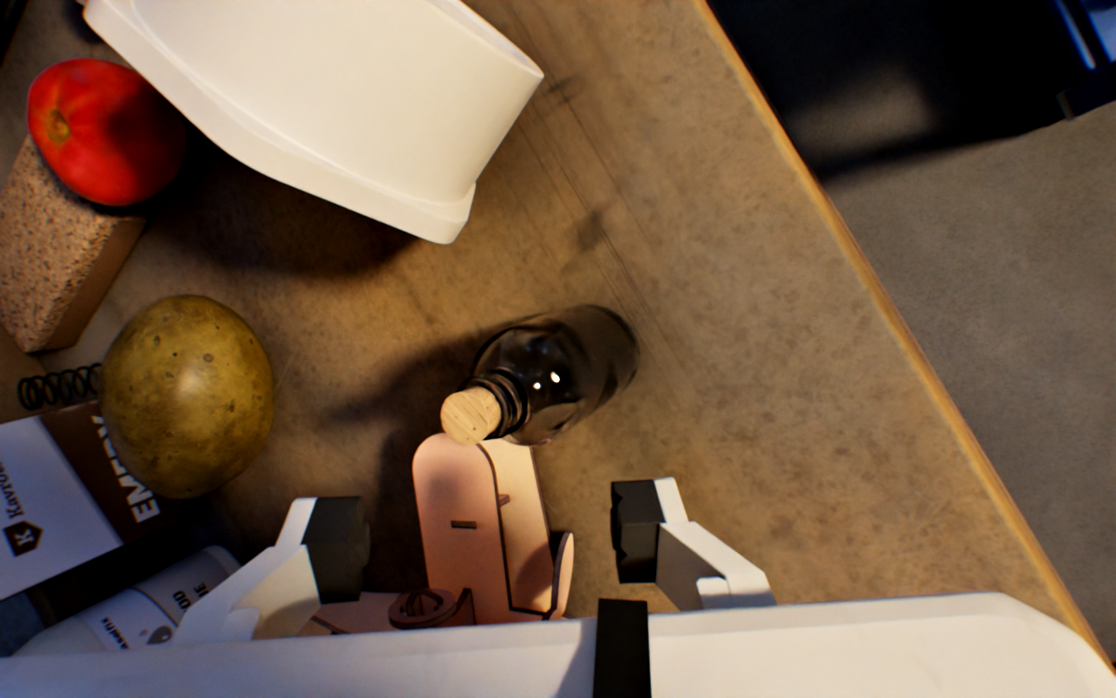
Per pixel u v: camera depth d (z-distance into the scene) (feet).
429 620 0.822
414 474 0.955
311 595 0.496
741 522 0.912
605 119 0.877
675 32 0.824
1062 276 3.062
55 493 1.092
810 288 0.822
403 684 0.354
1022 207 3.070
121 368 0.990
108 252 1.211
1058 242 3.044
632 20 0.840
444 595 0.875
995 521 0.794
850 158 3.295
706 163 0.840
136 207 1.206
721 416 0.894
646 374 0.923
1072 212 3.003
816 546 0.879
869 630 0.380
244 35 0.595
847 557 0.867
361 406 1.123
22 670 0.363
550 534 1.031
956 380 3.306
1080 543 3.238
